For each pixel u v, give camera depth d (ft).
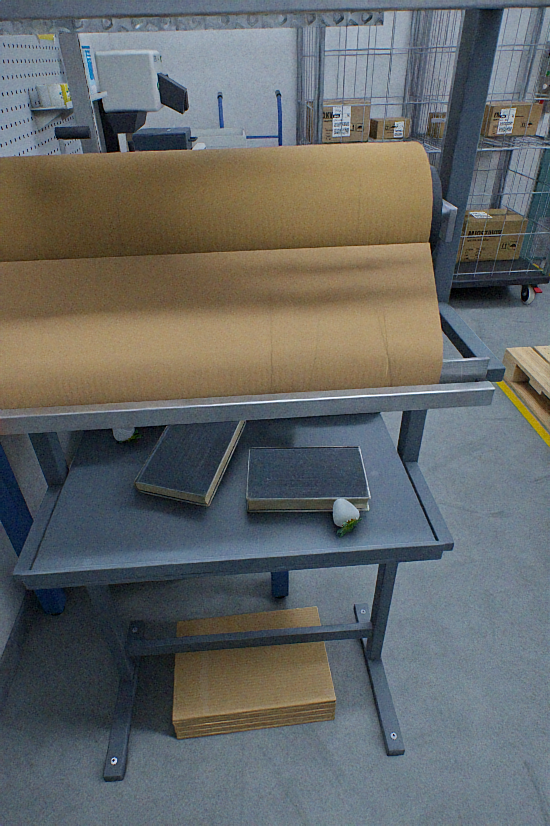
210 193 1.826
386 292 1.876
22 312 1.816
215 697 3.876
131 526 2.619
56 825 3.513
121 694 4.132
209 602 4.923
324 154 1.895
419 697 4.153
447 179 2.152
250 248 1.897
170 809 3.572
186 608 4.875
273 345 1.823
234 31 9.587
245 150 1.924
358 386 1.894
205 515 2.670
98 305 1.830
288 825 3.483
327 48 9.840
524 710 4.053
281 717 3.908
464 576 5.099
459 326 2.225
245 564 2.357
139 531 2.590
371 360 1.846
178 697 3.882
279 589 4.835
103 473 2.961
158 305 1.837
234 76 9.993
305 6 1.187
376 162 1.876
